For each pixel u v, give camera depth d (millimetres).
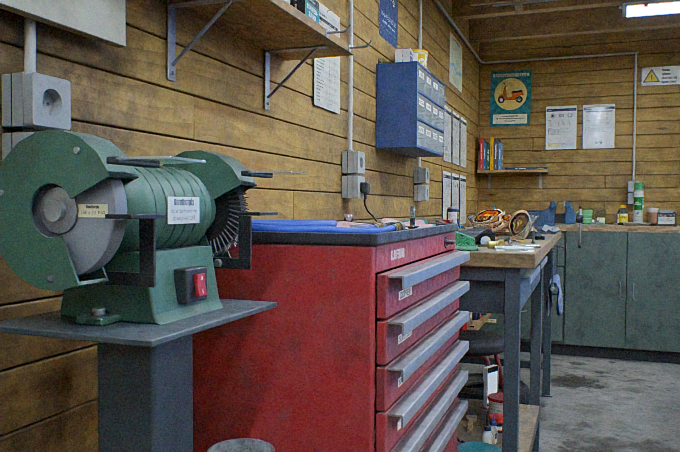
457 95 4222
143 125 1243
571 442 2799
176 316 812
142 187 782
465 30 4445
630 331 4252
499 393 2541
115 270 795
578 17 4309
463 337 2899
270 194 1748
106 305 801
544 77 4900
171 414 853
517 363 1771
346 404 1056
